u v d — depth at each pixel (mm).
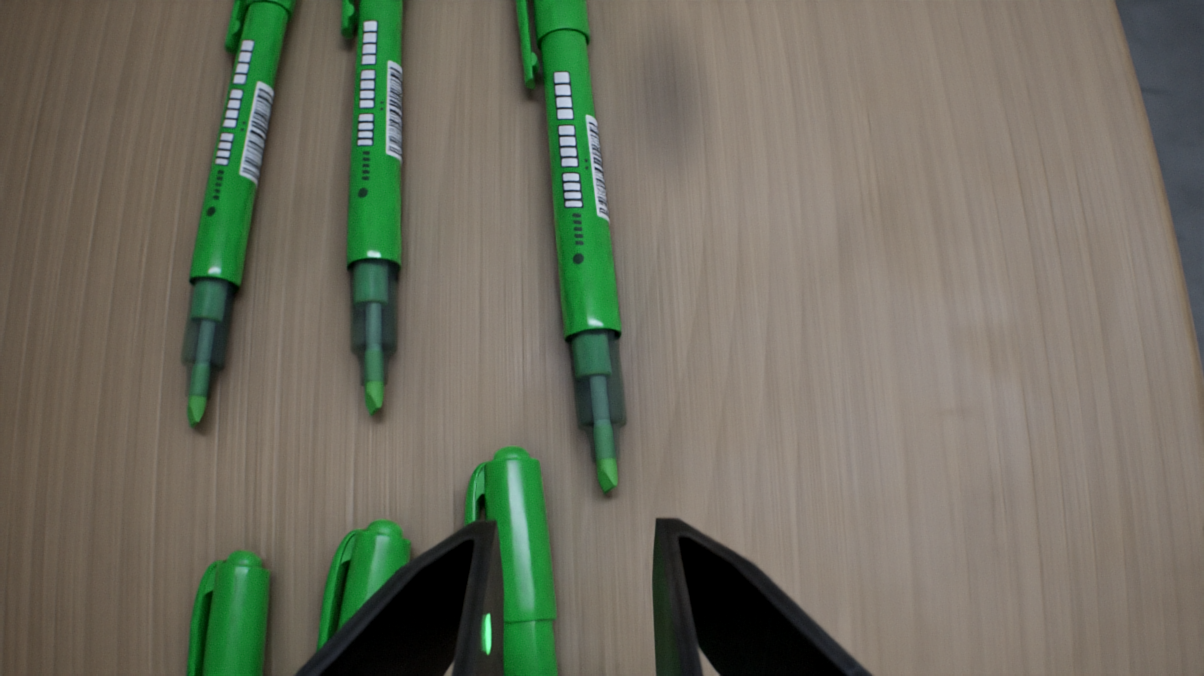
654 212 230
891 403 216
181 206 234
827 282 224
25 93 245
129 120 241
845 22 243
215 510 213
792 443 214
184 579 208
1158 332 219
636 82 239
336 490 213
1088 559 205
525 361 221
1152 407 214
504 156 235
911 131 234
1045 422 214
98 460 216
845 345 220
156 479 215
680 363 220
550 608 197
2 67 248
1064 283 223
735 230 228
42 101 244
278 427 218
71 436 218
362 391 220
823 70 239
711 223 229
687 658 105
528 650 193
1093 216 227
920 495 210
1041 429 213
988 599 203
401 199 227
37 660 203
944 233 227
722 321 222
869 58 240
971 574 205
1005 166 231
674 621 112
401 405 218
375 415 218
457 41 244
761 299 223
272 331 224
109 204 234
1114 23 243
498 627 132
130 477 215
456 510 212
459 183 233
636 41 243
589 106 228
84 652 204
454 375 220
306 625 205
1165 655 198
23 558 210
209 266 216
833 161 232
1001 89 237
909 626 203
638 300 224
